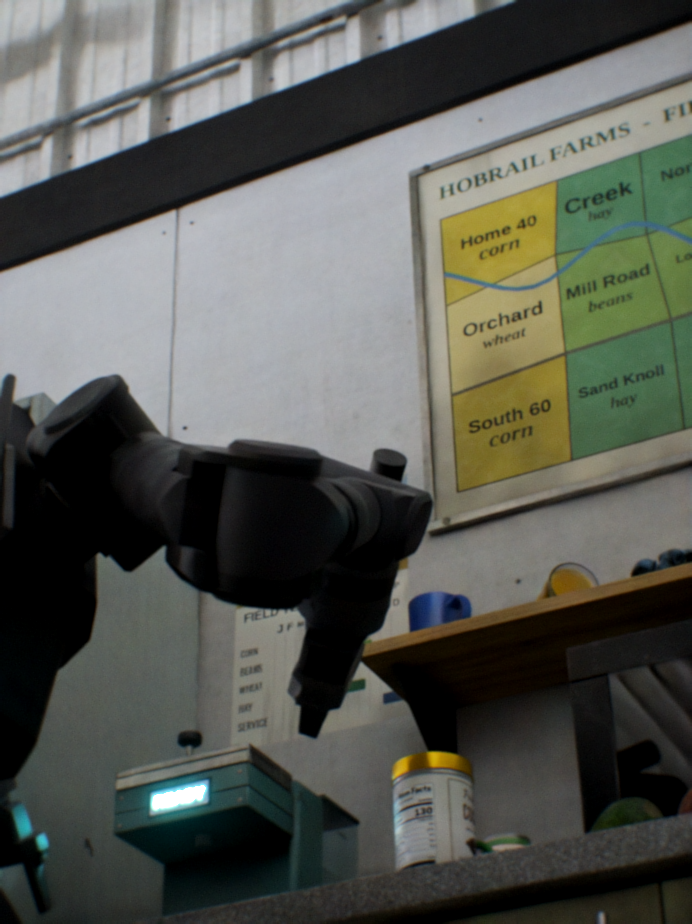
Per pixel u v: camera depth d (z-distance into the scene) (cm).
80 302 343.0
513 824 249.1
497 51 321.0
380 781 262.1
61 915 233.3
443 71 324.9
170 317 329.6
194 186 340.7
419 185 315.2
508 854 175.0
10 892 224.7
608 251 288.8
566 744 251.3
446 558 275.8
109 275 342.9
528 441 277.9
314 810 235.8
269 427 305.5
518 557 269.9
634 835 170.1
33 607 170.2
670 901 169.6
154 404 320.7
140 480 156.7
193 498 149.0
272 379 310.5
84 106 364.4
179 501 149.0
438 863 178.0
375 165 324.4
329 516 148.1
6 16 400.2
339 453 295.6
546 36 317.2
